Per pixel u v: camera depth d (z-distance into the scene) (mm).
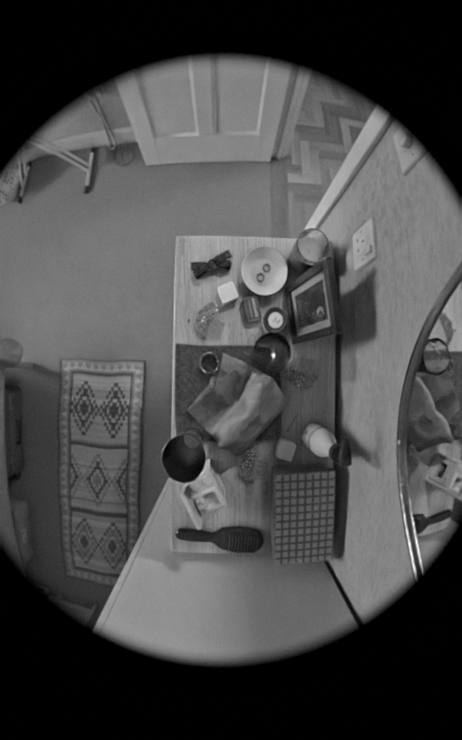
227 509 625
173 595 527
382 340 465
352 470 562
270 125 1324
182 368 632
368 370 513
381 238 458
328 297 471
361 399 538
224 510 625
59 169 1631
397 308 418
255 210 1617
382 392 462
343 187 581
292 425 631
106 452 1565
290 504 558
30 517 1553
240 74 1012
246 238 646
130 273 1605
